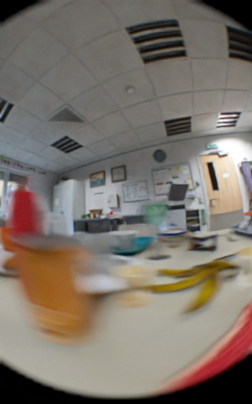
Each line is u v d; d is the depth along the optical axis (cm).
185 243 44.3
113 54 83.8
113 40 64.6
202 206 229.5
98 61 91.9
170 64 92.7
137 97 154.4
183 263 25.6
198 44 51.1
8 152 234.6
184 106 164.8
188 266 23.1
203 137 244.0
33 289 5.7
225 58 53.1
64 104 152.8
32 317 5.1
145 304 12.8
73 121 191.5
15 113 135.9
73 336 5.2
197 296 11.3
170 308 10.9
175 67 95.8
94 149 298.8
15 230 12.9
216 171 224.0
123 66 101.7
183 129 229.2
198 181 238.1
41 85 106.5
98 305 13.3
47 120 175.6
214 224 93.6
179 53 77.2
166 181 270.5
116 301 14.4
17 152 246.7
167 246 43.8
